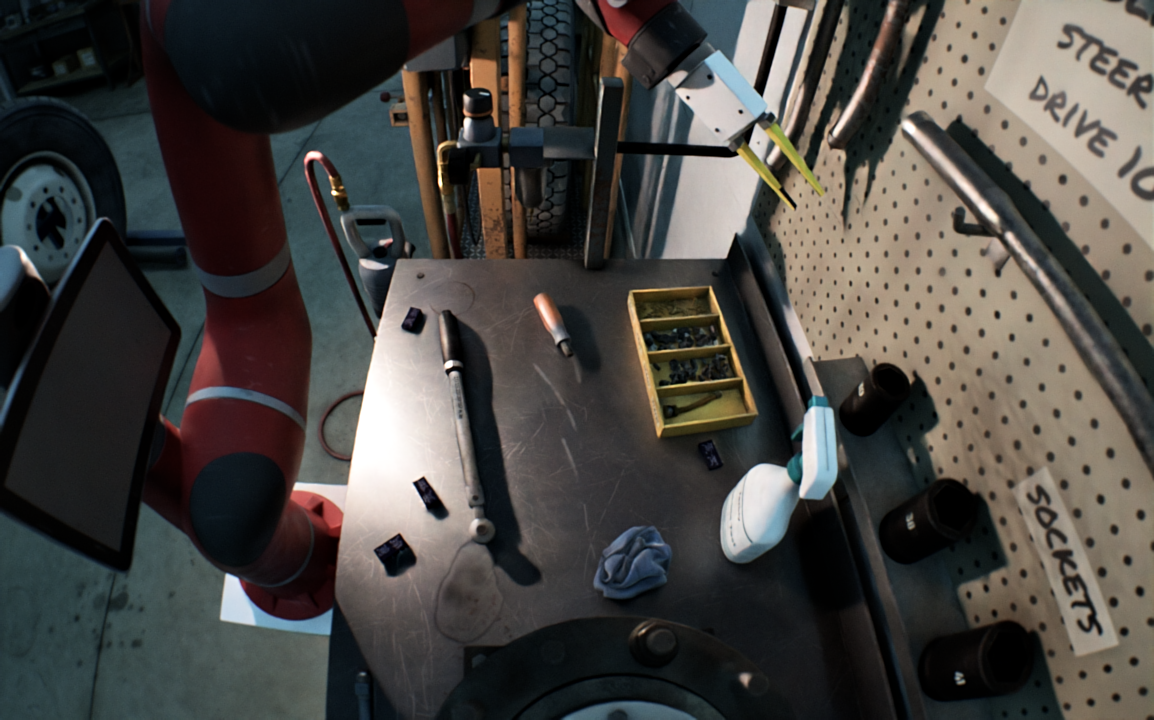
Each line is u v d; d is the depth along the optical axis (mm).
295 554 481
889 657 435
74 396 226
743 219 990
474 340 788
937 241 429
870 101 478
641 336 787
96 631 757
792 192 733
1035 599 254
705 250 1228
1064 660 205
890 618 331
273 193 403
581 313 853
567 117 1617
